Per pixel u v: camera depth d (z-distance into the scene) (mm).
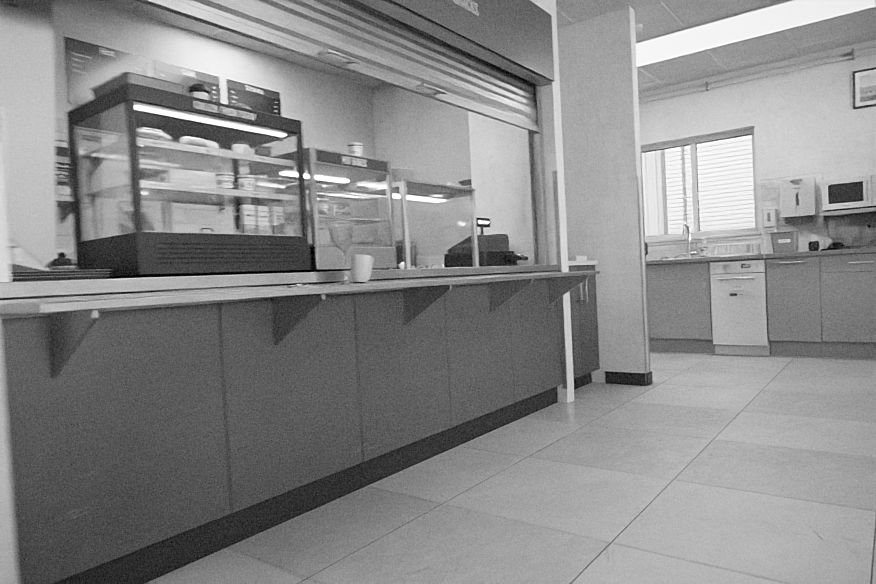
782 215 5572
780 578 1628
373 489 2487
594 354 4470
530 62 3598
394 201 5689
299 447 2209
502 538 1963
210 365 1933
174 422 1833
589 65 4476
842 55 5356
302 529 2119
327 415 2321
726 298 5481
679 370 4904
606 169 4440
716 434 3023
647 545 1861
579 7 4263
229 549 1987
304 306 2027
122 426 1711
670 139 6275
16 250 1789
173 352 1836
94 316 1410
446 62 3134
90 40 3763
